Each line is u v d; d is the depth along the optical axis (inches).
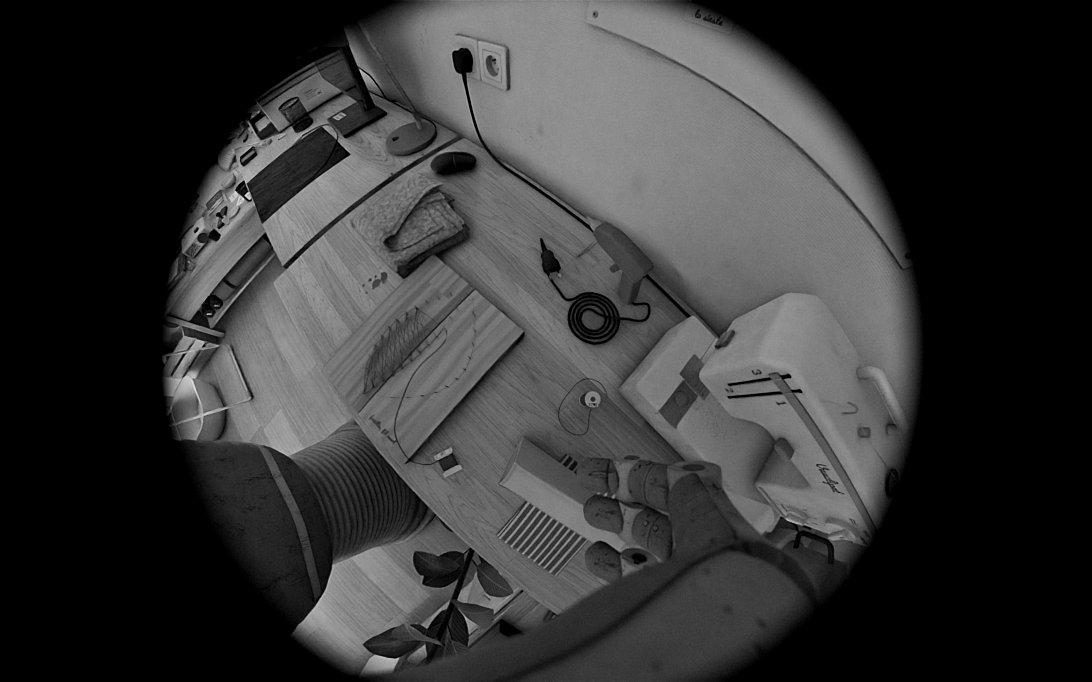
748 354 7.35
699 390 13.16
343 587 32.26
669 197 13.25
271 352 41.61
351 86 15.08
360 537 20.96
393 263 15.19
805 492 8.25
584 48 8.92
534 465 9.02
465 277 17.31
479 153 20.58
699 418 12.80
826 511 7.49
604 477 5.41
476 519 13.66
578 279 17.93
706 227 12.89
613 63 8.86
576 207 19.88
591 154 14.64
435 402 14.48
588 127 13.06
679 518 2.72
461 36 11.43
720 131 8.41
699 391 13.15
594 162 15.02
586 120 12.72
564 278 17.86
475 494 14.03
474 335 15.64
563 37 8.91
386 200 15.65
